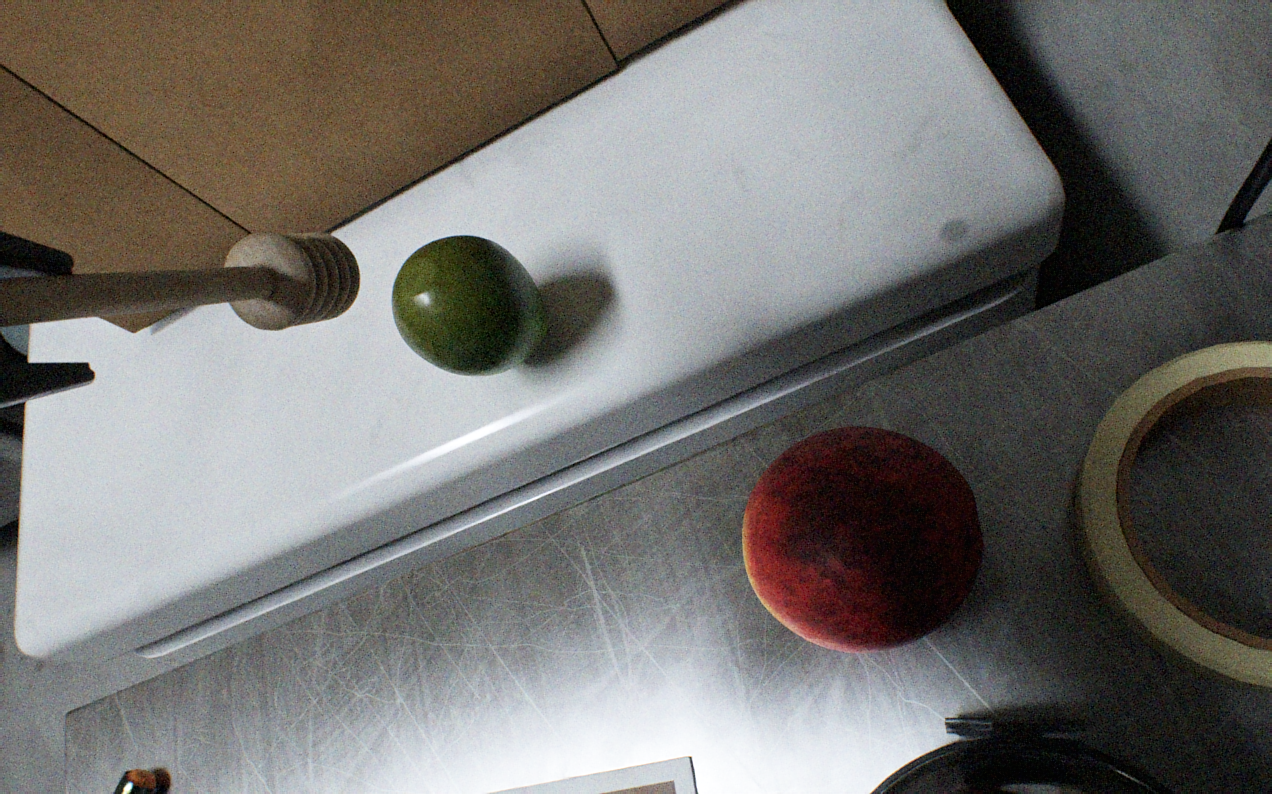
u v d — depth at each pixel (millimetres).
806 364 374
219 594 410
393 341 394
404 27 344
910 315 356
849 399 310
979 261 333
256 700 352
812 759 273
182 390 432
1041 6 480
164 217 388
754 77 375
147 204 378
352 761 328
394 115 381
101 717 377
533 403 357
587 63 391
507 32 362
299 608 456
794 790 271
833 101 357
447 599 338
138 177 364
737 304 339
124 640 428
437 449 366
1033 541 272
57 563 421
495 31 360
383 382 388
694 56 392
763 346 344
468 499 394
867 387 309
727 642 295
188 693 365
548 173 397
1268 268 276
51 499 438
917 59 350
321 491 378
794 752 275
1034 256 342
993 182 320
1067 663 257
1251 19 308
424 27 347
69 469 441
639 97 394
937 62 346
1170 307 282
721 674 292
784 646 288
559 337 363
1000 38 563
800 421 314
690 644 299
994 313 377
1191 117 377
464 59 367
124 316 434
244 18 318
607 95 401
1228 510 256
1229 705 239
